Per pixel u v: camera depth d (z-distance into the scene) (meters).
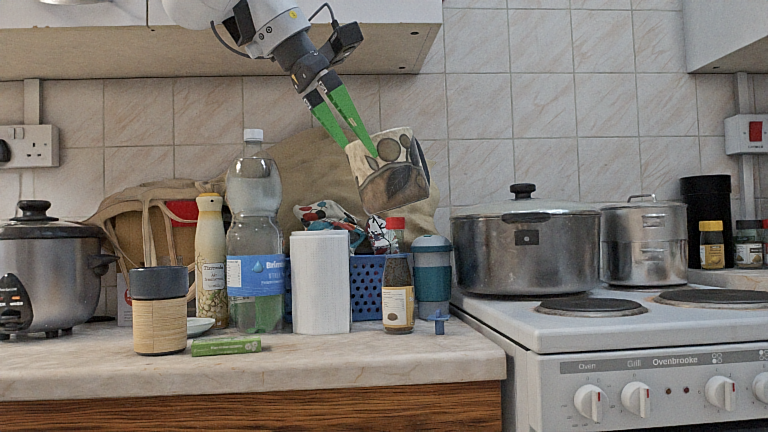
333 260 0.949
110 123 1.233
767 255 1.168
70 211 1.220
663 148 1.326
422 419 0.762
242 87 1.258
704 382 0.696
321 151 1.190
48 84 1.226
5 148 1.167
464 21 1.301
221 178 1.193
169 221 1.080
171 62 1.145
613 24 1.328
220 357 0.778
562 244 0.960
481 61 1.300
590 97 1.317
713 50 1.237
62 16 0.926
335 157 1.172
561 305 0.825
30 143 1.186
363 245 1.156
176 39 1.015
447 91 1.292
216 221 1.037
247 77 1.259
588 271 0.987
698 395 0.694
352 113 0.714
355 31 0.715
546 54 1.313
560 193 1.303
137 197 1.083
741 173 1.331
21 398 0.715
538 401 0.681
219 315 1.026
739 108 1.328
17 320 0.908
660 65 1.333
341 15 0.961
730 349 0.700
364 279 1.071
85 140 1.228
